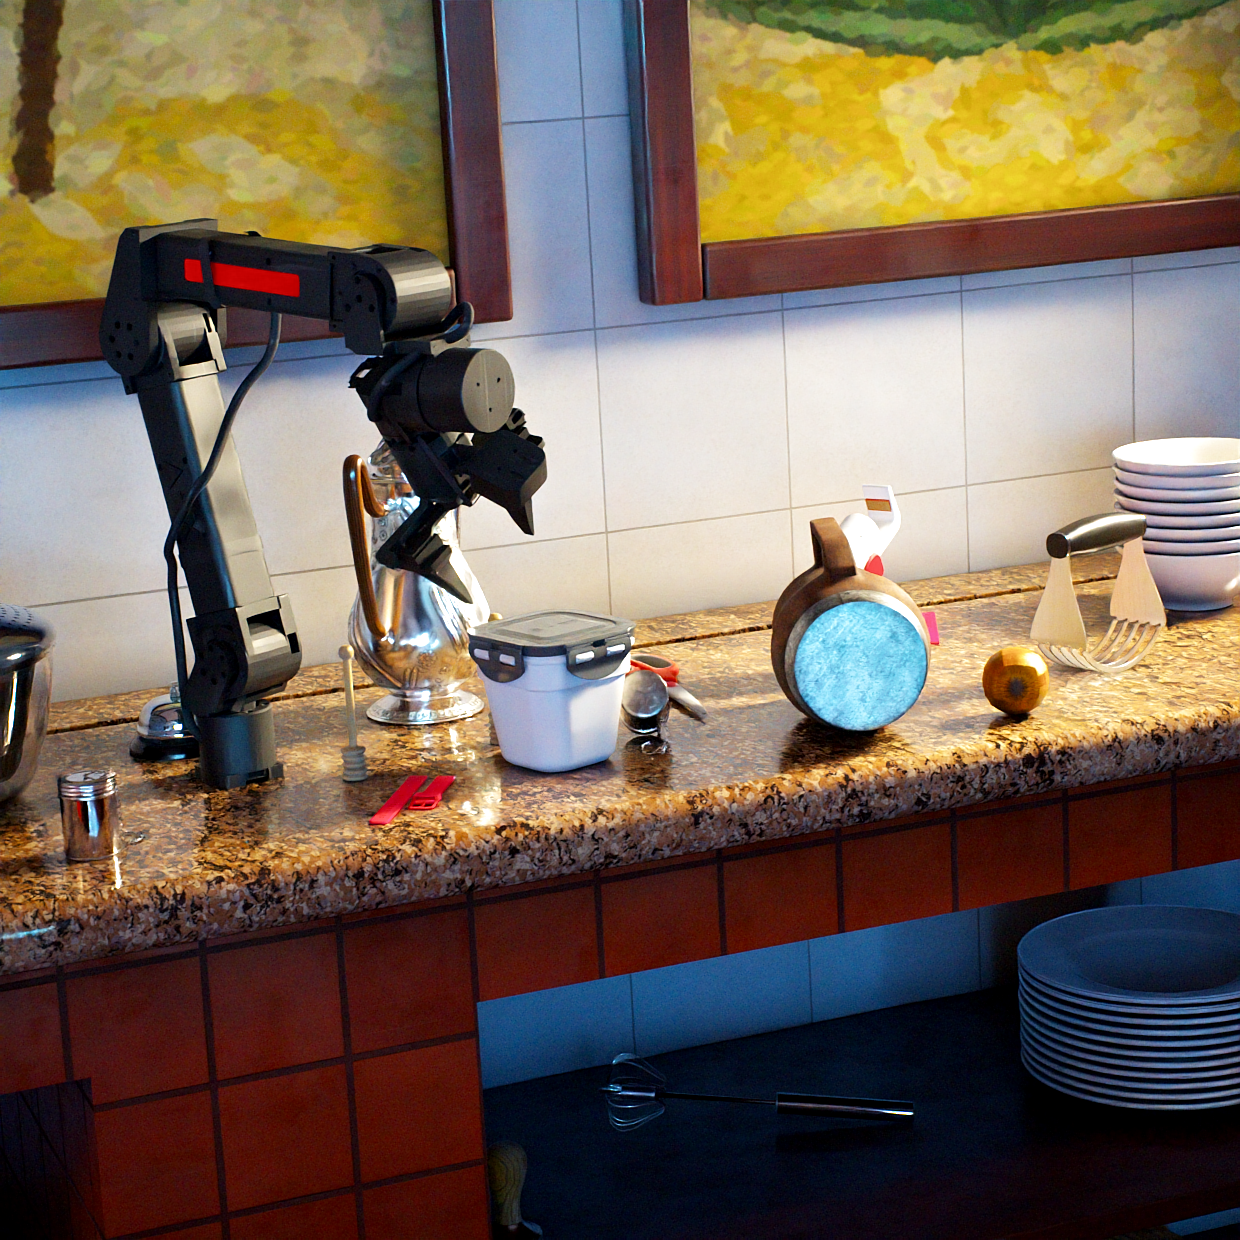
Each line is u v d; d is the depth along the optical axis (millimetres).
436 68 2616
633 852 2174
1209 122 2932
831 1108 2693
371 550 2458
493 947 2199
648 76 2675
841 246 2781
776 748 2311
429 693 2462
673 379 2783
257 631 2264
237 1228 2160
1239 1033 2642
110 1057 2099
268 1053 2145
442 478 2141
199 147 2548
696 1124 2722
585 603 2790
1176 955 2779
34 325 2503
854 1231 2474
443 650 2428
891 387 2874
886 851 2315
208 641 2267
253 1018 2135
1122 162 2902
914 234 2809
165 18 2517
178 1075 2121
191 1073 2125
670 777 2244
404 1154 2202
